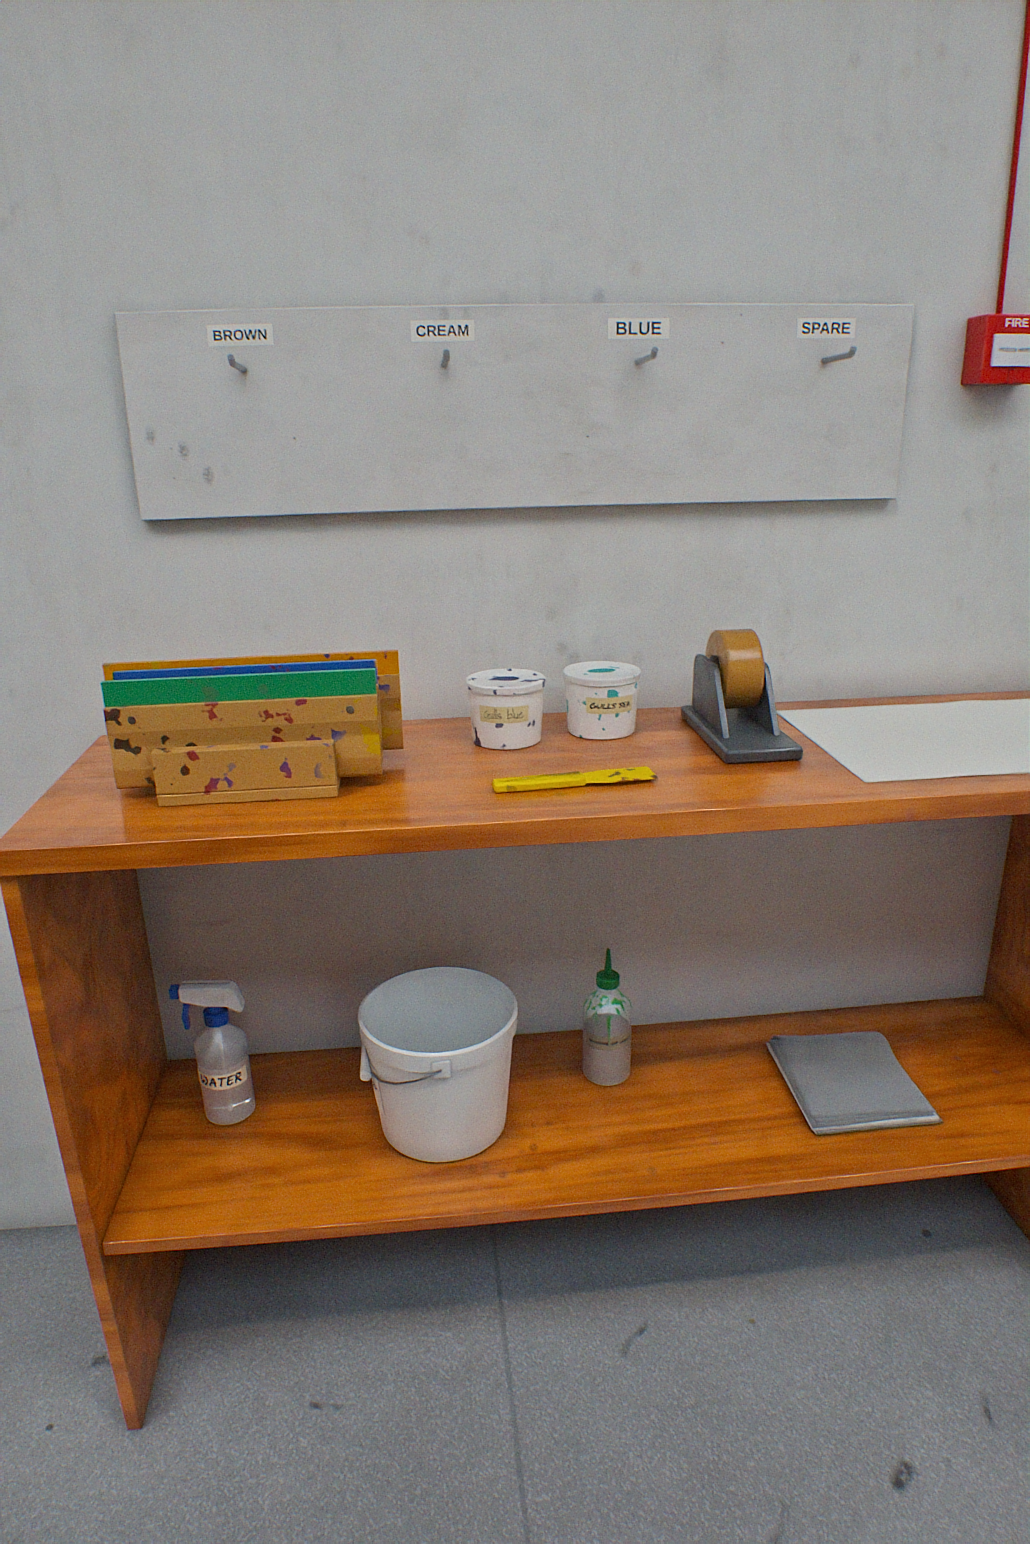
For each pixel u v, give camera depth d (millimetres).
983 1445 1230
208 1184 1277
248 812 1069
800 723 1334
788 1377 1336
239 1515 1171
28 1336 1416
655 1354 1378
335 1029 1552
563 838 1044
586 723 1282
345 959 1513
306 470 1254
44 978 1063
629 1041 1448
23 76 1096
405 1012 1422
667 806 1061
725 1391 1319
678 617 1389
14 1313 1455
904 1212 1616
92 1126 1181
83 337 1194
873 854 1548
